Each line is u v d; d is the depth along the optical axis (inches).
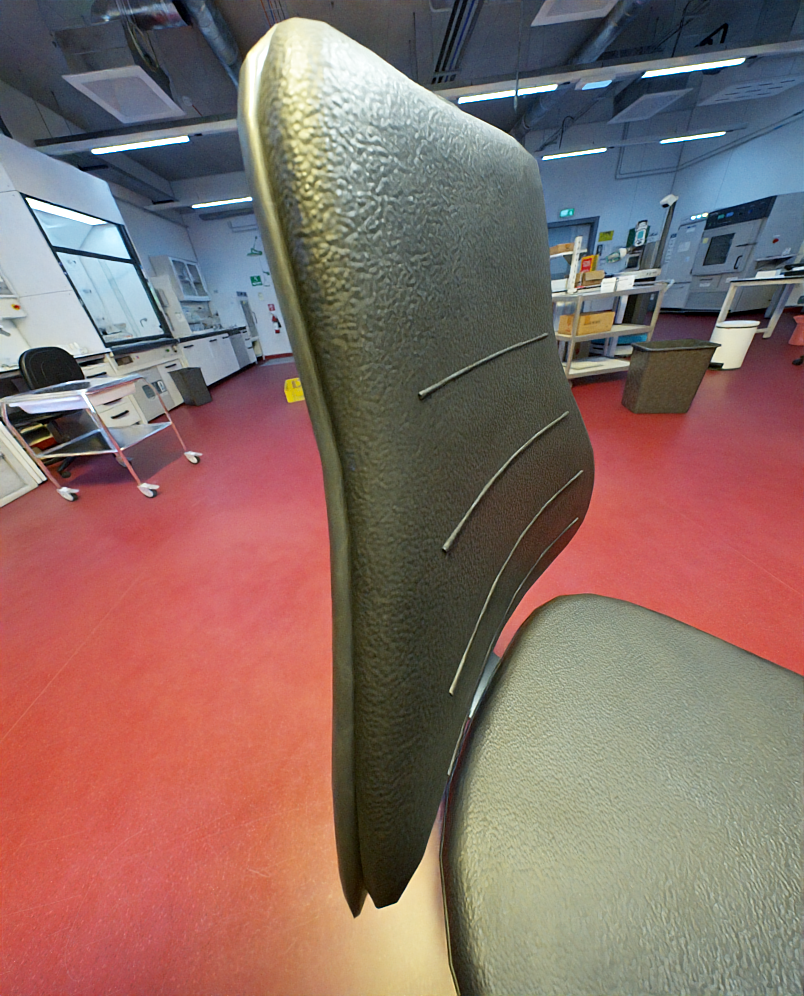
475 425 7.07
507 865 9.01
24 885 23.06
